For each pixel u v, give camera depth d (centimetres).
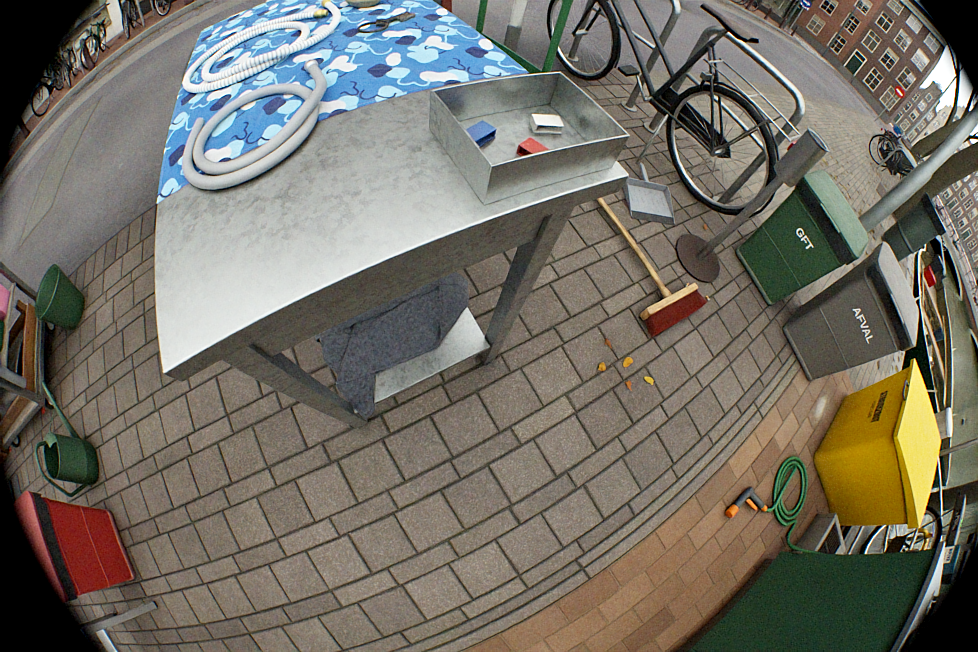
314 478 94.4
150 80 156.4
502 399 114.3
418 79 41.6
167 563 66.0
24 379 42.1
